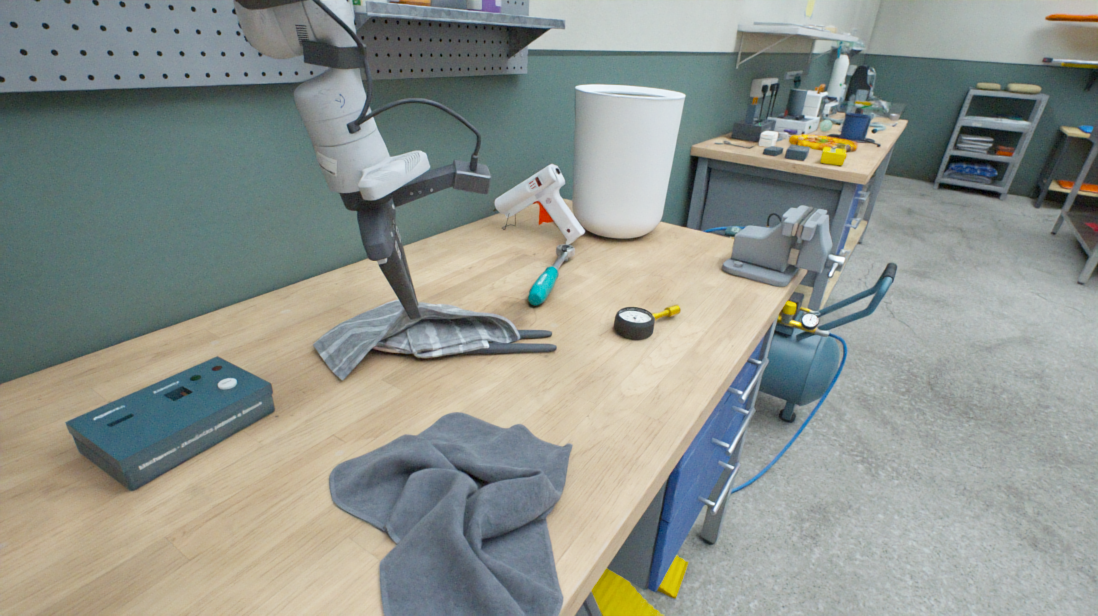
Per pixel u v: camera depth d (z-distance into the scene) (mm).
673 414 682
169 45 684
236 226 840
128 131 694
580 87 1173
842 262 1048
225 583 448
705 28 2141
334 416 640
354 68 553
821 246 1034
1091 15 4842
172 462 549
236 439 596
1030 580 1551
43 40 591
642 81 1825
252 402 609
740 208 2445
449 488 516
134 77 664
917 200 5433
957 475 1915
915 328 2913
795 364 1907
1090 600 1507
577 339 833
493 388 708
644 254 1173
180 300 803
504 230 1255
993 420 2219
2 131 601
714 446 1115
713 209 2513
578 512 535
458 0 1044
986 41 5595
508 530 486
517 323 866
